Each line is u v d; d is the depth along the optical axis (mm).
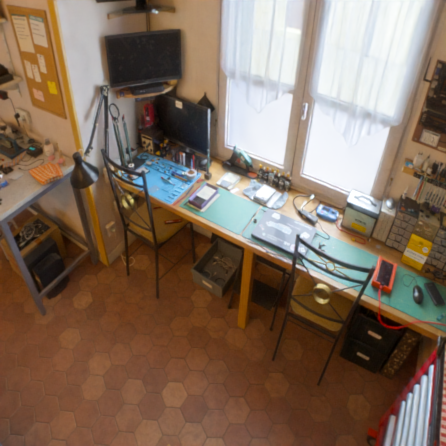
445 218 1761
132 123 2490
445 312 1604
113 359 2157
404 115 1674
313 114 1979
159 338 2300
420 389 1340
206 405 1986
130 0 1875
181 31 2166
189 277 2709
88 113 2075
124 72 2105
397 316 1591
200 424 1897
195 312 2474
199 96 2359
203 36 2100
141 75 2161
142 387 2037
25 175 2066
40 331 2251
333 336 1877
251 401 2015
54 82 1922
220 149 2467
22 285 2529
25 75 2056
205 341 2306
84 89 1982
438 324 1550
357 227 2003
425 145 1692
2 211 1801
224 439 1841
